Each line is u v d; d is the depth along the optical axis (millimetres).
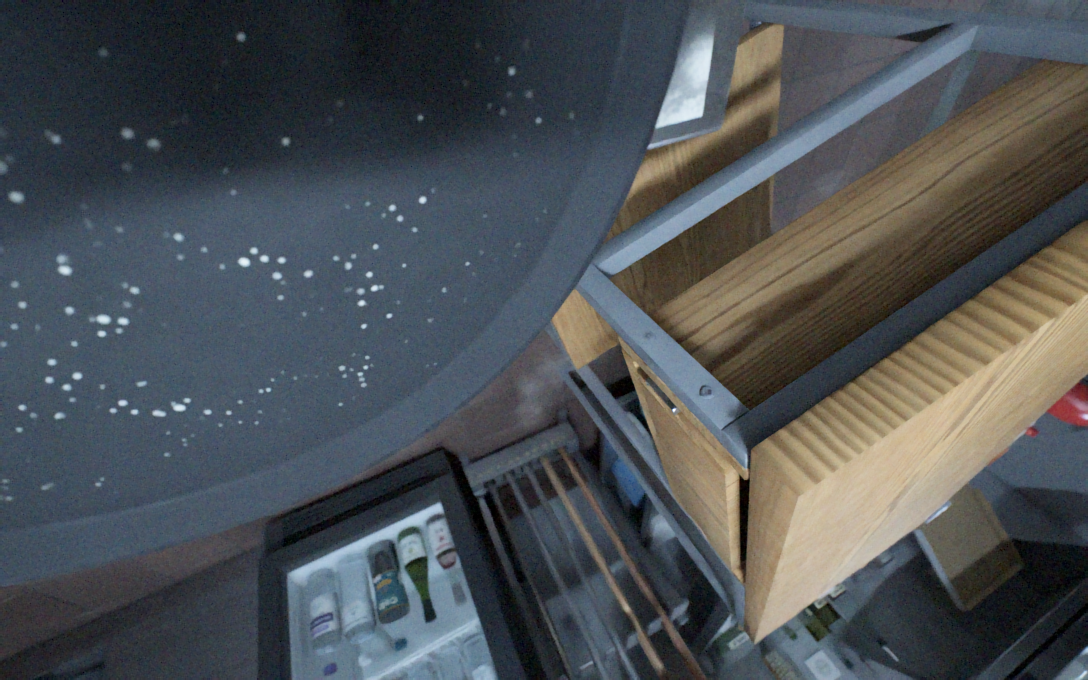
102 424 127
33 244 97
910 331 271
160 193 101
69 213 96
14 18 77
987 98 401
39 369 112
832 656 1553
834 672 1514
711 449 322
